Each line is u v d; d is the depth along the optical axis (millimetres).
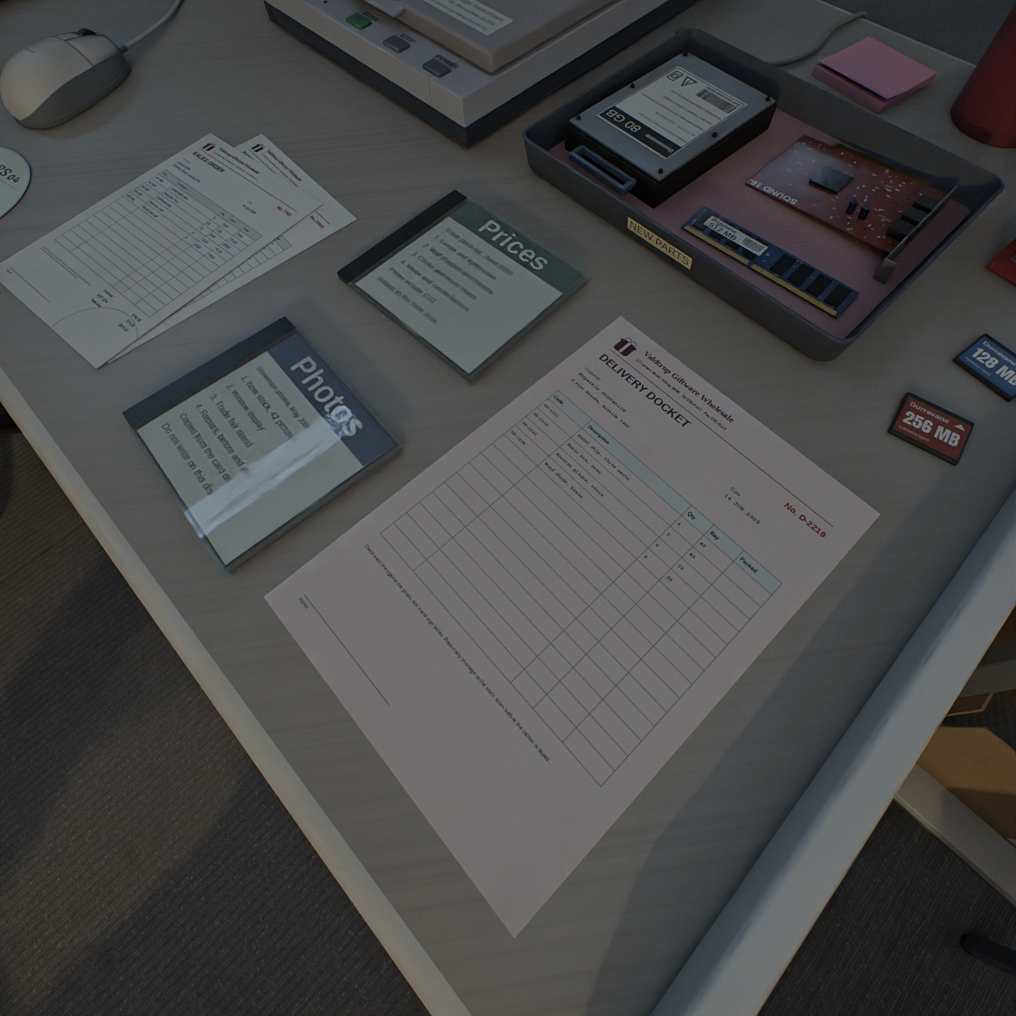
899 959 812
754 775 290
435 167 497
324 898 852
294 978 812
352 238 461
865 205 436
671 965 258
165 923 842
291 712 306
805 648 317
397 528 350
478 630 323
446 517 353
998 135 491
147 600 338
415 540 347
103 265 450
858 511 351
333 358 408
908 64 539
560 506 355
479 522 351
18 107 514
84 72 526
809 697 306
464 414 386
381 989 805
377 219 470
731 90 487
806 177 469
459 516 353
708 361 403
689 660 314
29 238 466
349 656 317
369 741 299
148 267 448
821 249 439
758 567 336
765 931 239
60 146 517
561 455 371
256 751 301
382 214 472
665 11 576
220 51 580
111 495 364
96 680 992
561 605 328
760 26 586
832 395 389
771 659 314
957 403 385
